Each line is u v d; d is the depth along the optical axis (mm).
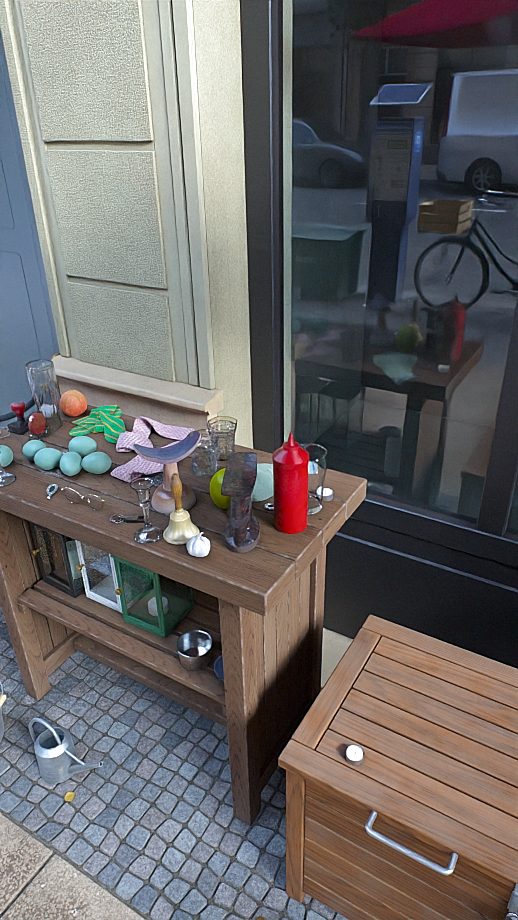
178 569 1375
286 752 1361
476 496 2789
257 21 1601
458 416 3440
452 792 1276
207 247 1733
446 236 3070
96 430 1904
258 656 1585
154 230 1774
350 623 2368
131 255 1855
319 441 3274
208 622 1864
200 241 1713
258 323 1994
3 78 2326
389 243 3229
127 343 2019
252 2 1587
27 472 1715
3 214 2665
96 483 1658
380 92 2946
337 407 3444
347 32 2569
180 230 1735
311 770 1323
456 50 2719
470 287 3115
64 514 1534
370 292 3395
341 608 2348
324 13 2387
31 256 2690
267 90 1663
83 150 1783
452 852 1183
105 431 1906
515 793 1271
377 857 1354
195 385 1955
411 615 2186
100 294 1988
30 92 1796
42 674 2167
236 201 1798
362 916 1490
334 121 2653
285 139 1940
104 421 1933
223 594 1332
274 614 1610
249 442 2203
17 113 1850
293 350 2831
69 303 2085
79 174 1826
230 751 1667
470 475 2945
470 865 1172
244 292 1947
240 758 1656
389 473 2977
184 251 1758
